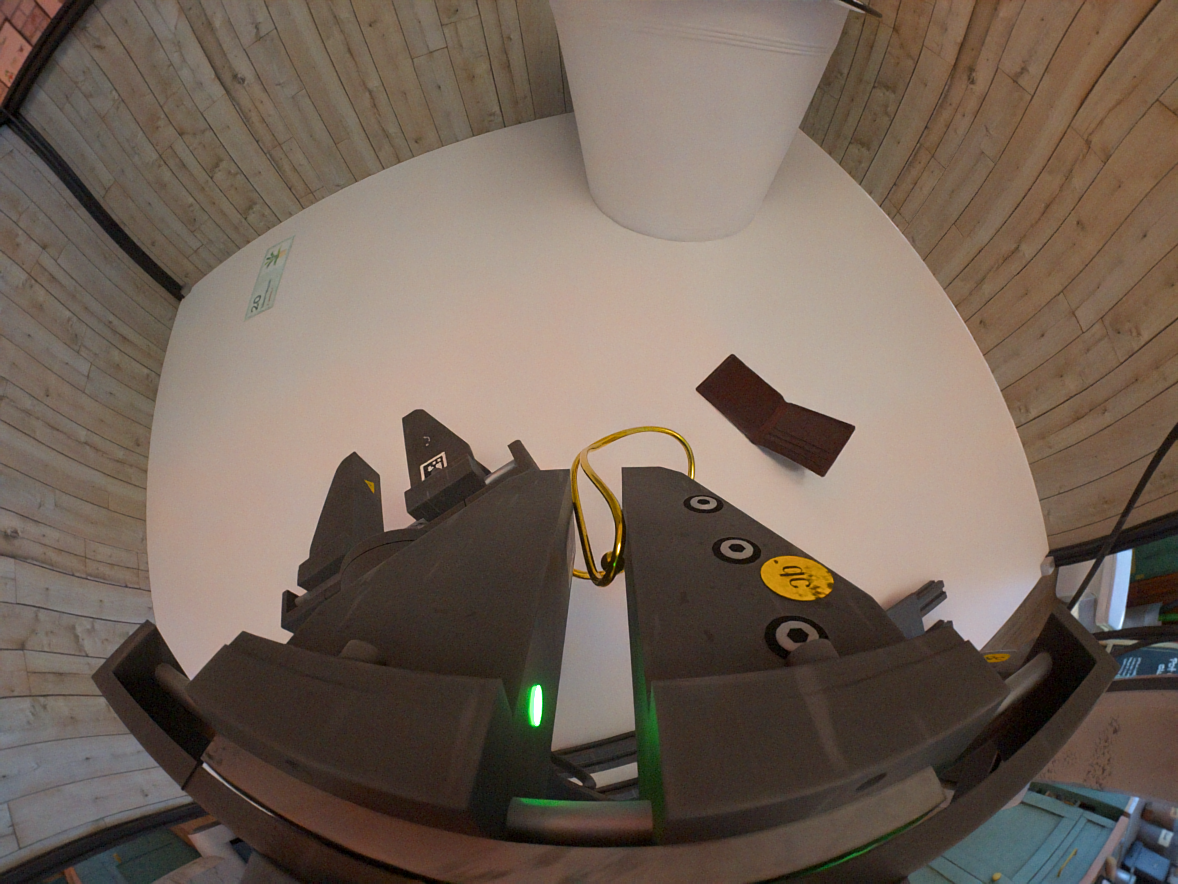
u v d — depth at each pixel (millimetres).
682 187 319
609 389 344
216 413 368
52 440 138
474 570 57
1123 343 99
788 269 381
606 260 392
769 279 377
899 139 320
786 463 315
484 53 371
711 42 171
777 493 307
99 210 167
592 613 286
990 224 251
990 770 66
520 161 464
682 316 365
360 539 163
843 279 376
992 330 310
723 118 237
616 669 271
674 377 345
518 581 55
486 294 386
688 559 58
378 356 371
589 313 371
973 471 296
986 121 170
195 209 350
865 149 387
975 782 71
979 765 76
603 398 342
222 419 364
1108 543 59
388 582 54
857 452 313
